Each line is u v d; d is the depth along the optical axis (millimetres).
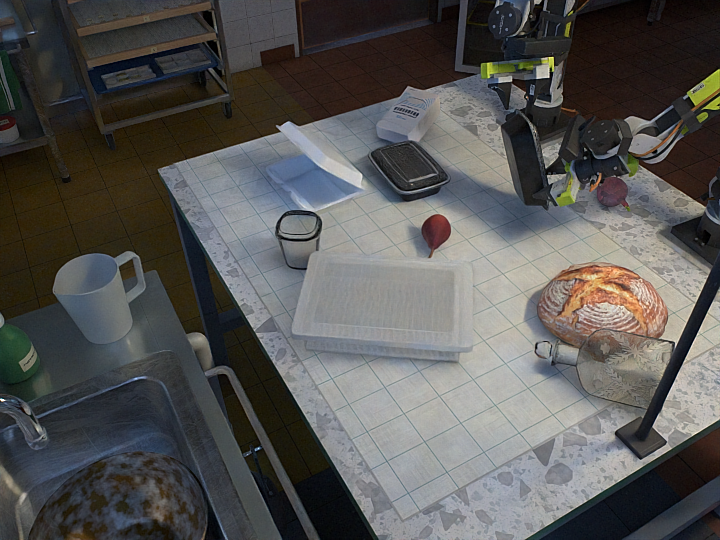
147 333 1219
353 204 1646
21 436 1091
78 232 2864
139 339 1209
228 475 1002
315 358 1288
